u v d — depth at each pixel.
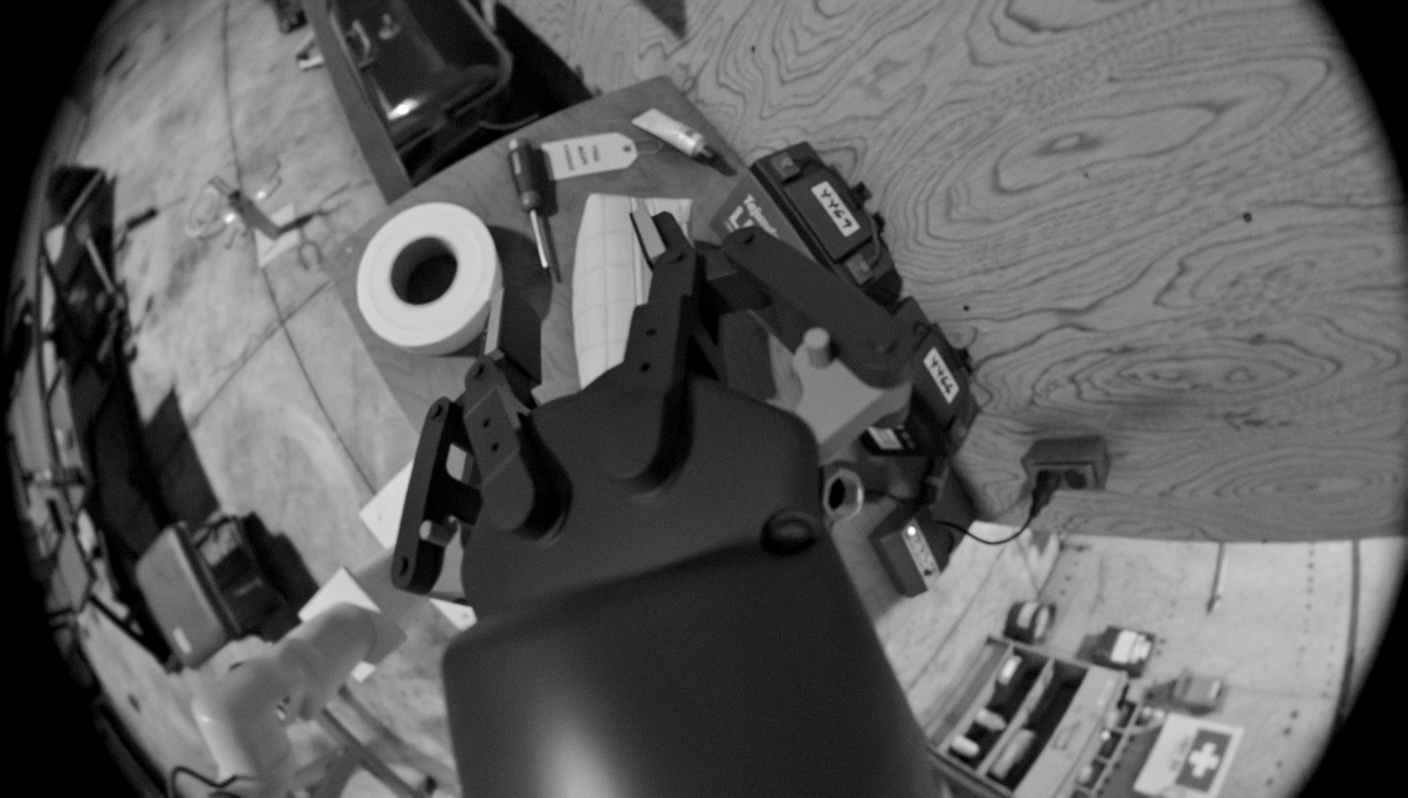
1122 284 0.258
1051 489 0.386
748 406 0.075
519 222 0.431
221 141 0.762
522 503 0.068
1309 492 0.112
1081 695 1.093
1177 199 0.174
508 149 0.414
